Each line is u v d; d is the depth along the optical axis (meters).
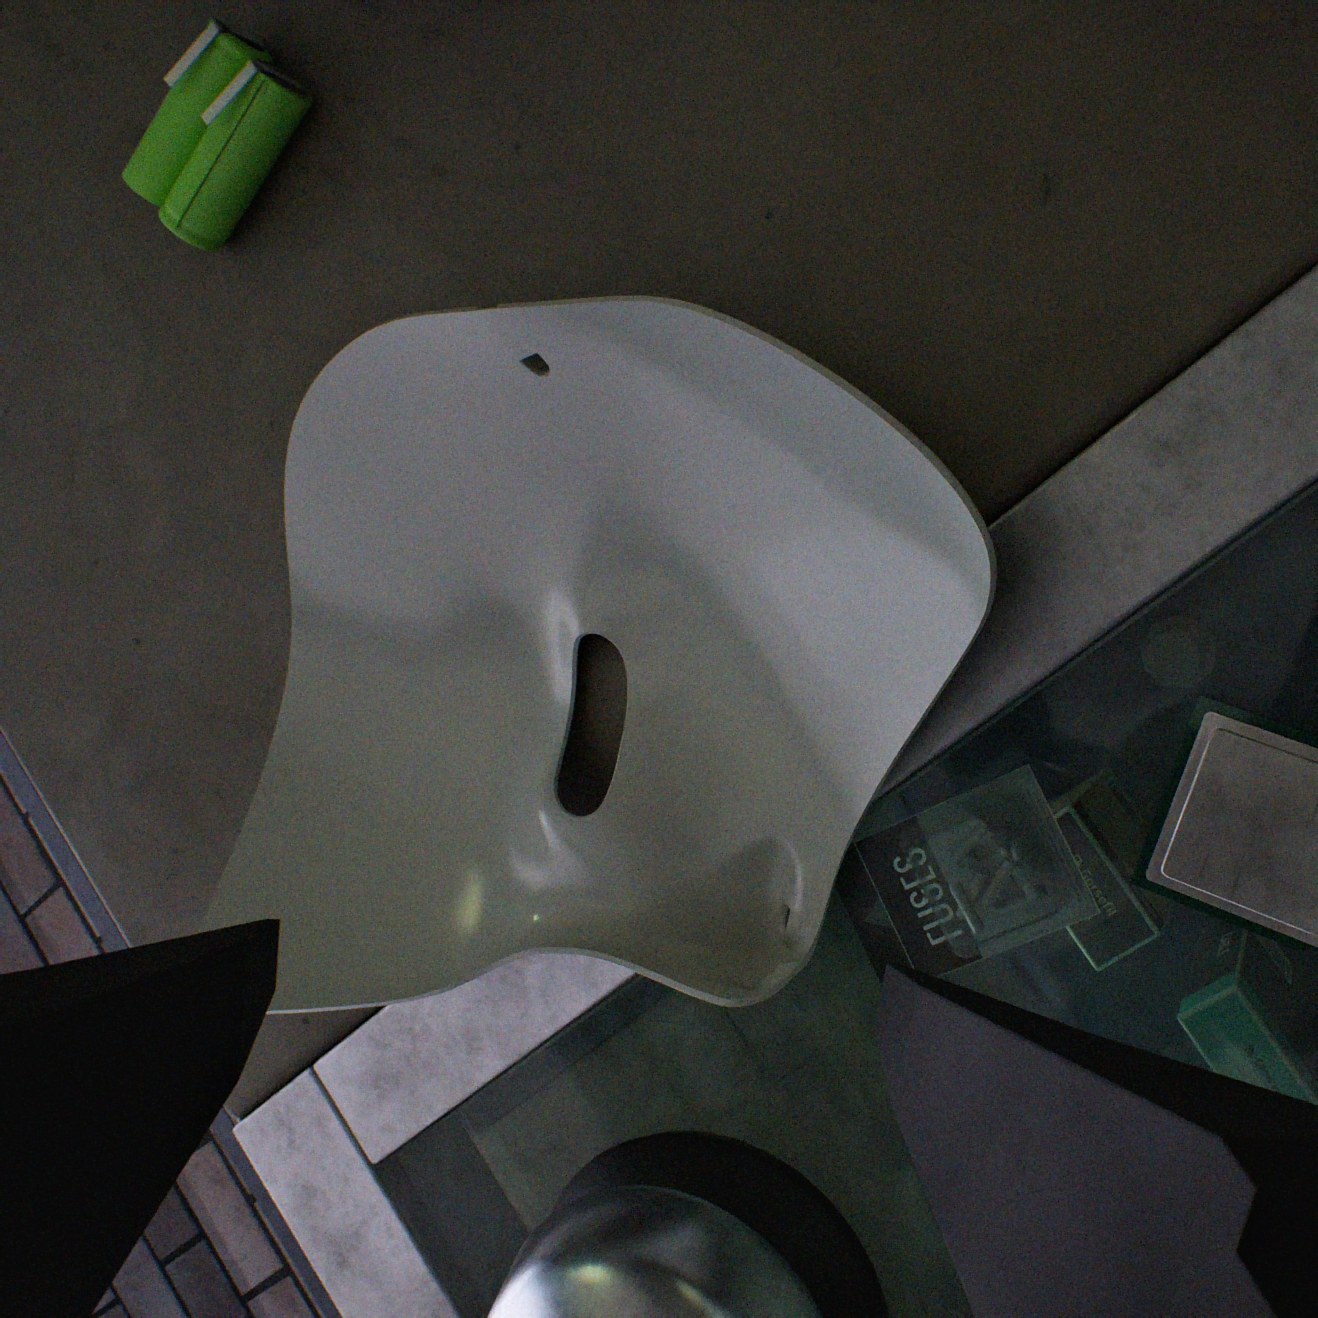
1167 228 0.212
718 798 0.244
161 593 0.301
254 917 0.256
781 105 0.234
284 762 0.268
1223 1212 0.096
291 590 0.262
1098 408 0.219
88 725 0.314
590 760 0.262
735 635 0.246
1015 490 0.226
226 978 0.130
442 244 0.263
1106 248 0.216
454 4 0.256
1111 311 0.216
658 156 0.244
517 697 0.265
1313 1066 0.527
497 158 0.256
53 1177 0.101
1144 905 0.540
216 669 0.297
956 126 0.223
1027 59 0.217
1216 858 0.215
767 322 0.239
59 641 0.314
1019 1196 0.126
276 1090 0.306
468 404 0.231
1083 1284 0.114
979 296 0.224
